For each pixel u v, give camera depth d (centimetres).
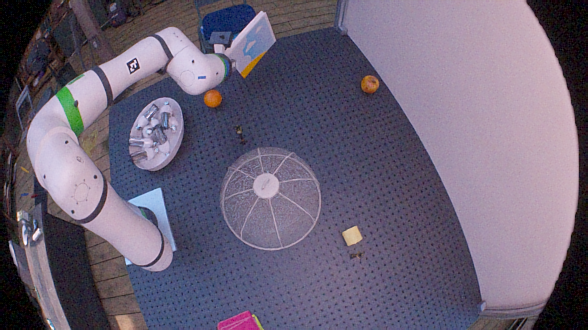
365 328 72.5
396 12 75.3
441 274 77.6
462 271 77.2
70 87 33.9
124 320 132.8
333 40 115.6
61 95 32.1
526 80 34.8
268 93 104.0
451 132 76.0
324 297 77.1
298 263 81.3
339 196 89.0
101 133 187.0
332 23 226.2
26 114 214.2
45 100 152.0
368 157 93.9
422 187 89.5
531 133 39.3
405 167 92.4
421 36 70.0
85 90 36.6
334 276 79.5
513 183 51.3
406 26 74.5
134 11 259.2
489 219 65.7
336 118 99.6
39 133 25.0
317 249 82.8
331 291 77.8
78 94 35.1
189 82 58.7
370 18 92.6
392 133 97.4
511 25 30.1
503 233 58.5
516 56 34.8
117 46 230.5
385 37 90.0
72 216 29.1
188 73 57.7
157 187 90.5
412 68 83.3
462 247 80.6
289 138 97.1
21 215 78.9
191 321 73.4
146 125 95.2
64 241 121.1
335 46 114.0
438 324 70.3
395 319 72.9
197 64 58.0
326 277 79.5
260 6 238.2
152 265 56.2
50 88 158.6
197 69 58.0
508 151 51.1
